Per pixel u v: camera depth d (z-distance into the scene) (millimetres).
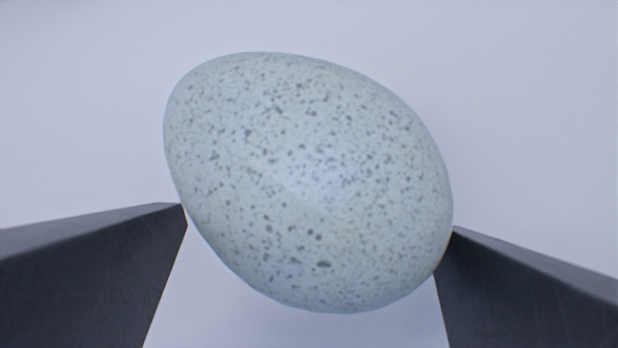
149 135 123
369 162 64
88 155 125
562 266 59
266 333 131
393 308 127
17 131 125
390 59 115
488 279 69
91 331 57
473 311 74
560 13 111
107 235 60
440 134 118
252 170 64
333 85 70
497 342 64
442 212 73
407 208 66
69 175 126
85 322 56
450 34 113
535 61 113
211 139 69
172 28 117
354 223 63
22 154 126
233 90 70
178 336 133
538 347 53
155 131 122
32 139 125
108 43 119
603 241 120
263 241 65
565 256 121
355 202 62
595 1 110
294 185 62
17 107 124
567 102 114
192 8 116
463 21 112
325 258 64
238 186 65
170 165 80
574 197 118
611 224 119
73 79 121
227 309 130
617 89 113
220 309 130
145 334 79
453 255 86
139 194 126
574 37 111
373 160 64
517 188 119
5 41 121
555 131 116
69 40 119
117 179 125
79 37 119
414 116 77
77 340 54
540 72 113
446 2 112
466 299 77
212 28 117
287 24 115
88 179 126
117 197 126
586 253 121
